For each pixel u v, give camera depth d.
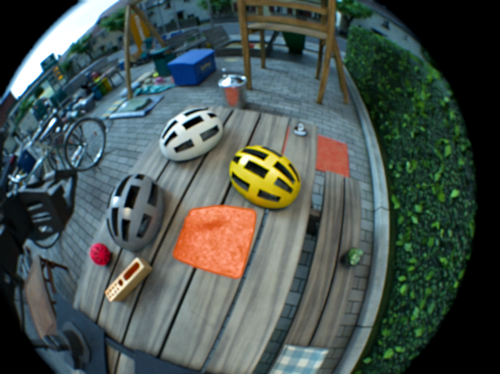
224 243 0.527
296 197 0.574
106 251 0.499
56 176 0.118
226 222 0.557
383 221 1.057
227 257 0.506
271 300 0.433
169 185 0.652
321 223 0.817
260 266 0.485
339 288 0.649
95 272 0.508
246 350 0.364
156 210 0.538
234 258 0.502
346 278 0.664
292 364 0.481
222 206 0.585
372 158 1.400
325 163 1.494
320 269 0.712
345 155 1.518
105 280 0.492
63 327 0.328
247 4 1.022
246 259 0.497
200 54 2.257
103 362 0.286
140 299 0.460
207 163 0.680
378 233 1.052
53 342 0.185
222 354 0.362
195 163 0.687
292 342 0.562
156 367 0.309
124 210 0.461
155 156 0.737
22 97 2.026
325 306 0.623
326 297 0.660
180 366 0.340
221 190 0.617
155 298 0.461
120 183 0.512
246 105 1.961
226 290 0.462
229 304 0.441
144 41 3.593
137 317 0.428
